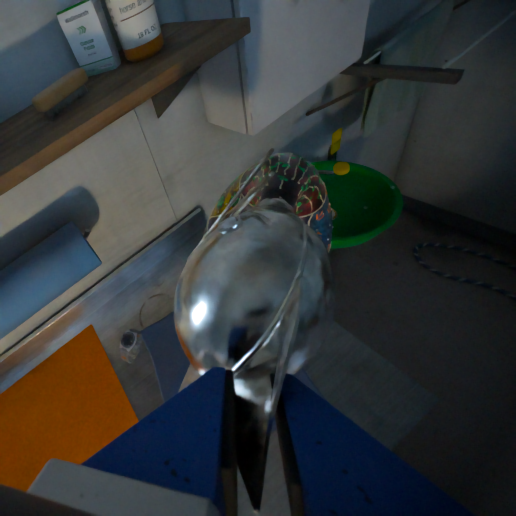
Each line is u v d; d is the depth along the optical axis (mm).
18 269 560
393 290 1378
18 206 614
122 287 862
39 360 815
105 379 705
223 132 799
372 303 1373
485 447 969
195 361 103
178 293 117
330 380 550
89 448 617
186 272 116
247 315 88
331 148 798
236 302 91
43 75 521
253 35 514
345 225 761
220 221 152
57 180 629
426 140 1339
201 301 100
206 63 624
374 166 1372
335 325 608
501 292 1220
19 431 696
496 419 1001
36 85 523
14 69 496
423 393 492
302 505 51
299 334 86
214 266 101
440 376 1123
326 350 584
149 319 775
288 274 89
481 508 894
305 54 597
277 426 70
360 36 654
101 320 829
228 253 101
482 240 1383
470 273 1312
